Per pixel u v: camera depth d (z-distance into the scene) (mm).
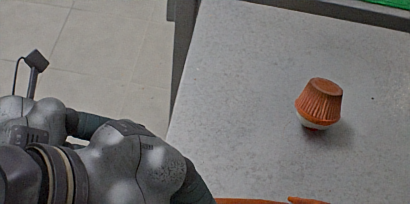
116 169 604
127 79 2258
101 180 590
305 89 1019
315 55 1151
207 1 1214
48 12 2431
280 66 1128
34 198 539
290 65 1132
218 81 1096
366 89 1112
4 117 705
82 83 2232
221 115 1053
